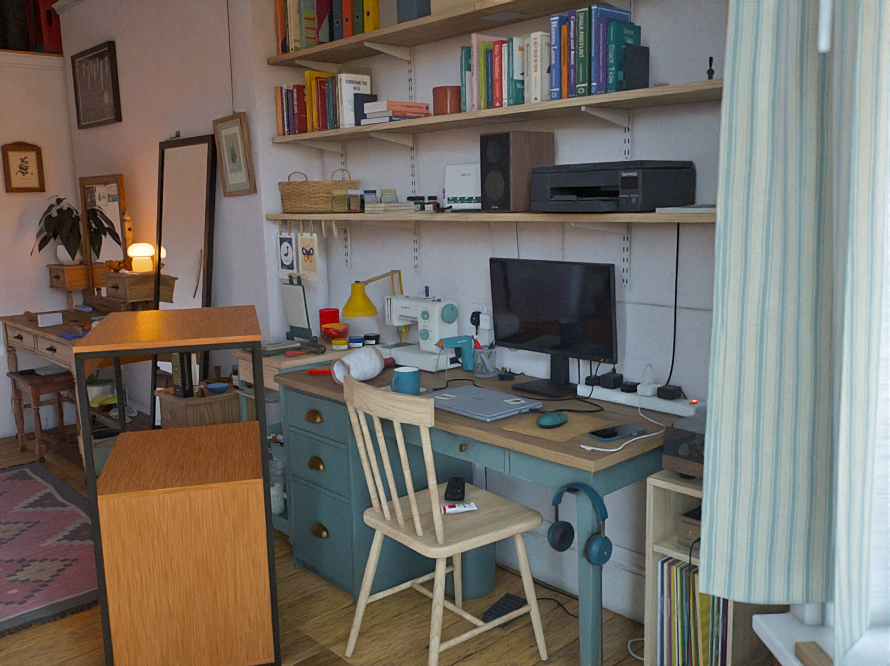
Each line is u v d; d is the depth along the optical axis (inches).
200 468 94.52
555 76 91.24
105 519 87.08
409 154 125.26
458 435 90.51
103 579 87.26
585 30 87.41
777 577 50.36
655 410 91.54
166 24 152.24
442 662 95.51
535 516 92.20
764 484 48.97
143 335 88.85
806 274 47.24
